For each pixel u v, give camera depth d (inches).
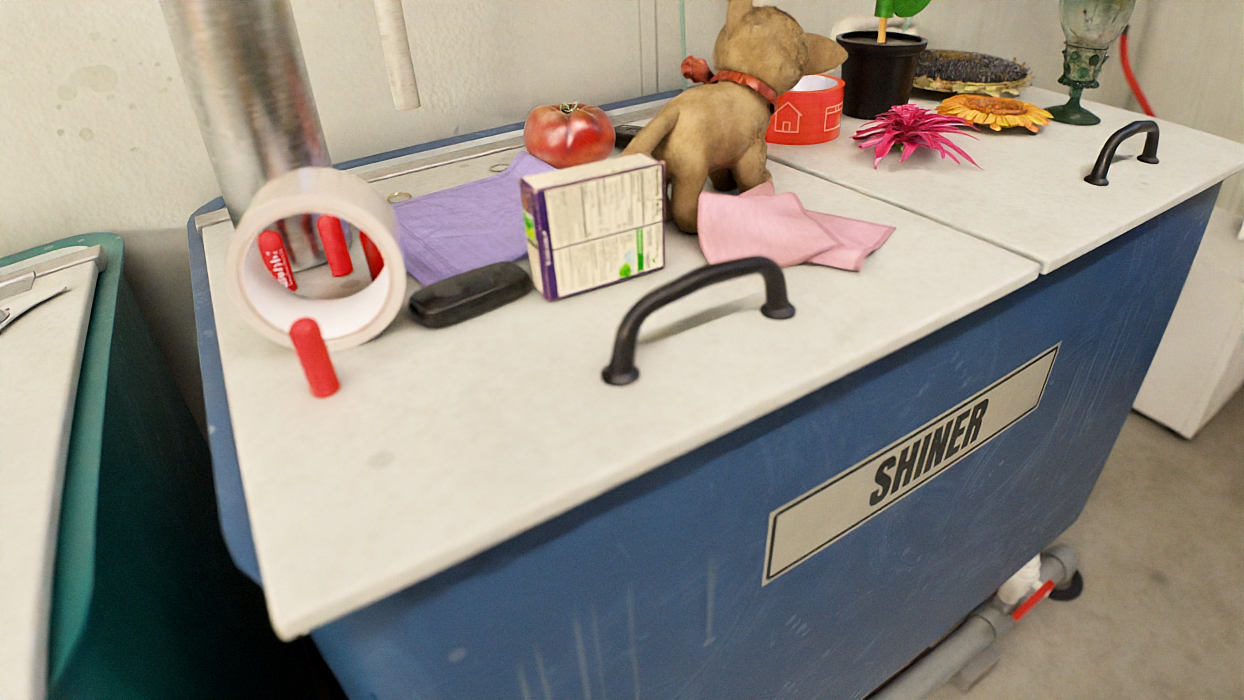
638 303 13.09
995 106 27.69
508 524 10.79
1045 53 53.45
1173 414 54.99
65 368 15.31
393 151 29.89
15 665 8.58
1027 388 22.06
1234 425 56.32
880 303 15.57
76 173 23.81
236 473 12.75
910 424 18.41
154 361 24.30
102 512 13.60
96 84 22.84
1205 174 22.03
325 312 15.89
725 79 19.11
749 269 14.03
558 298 16.40
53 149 22.99
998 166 22.88
